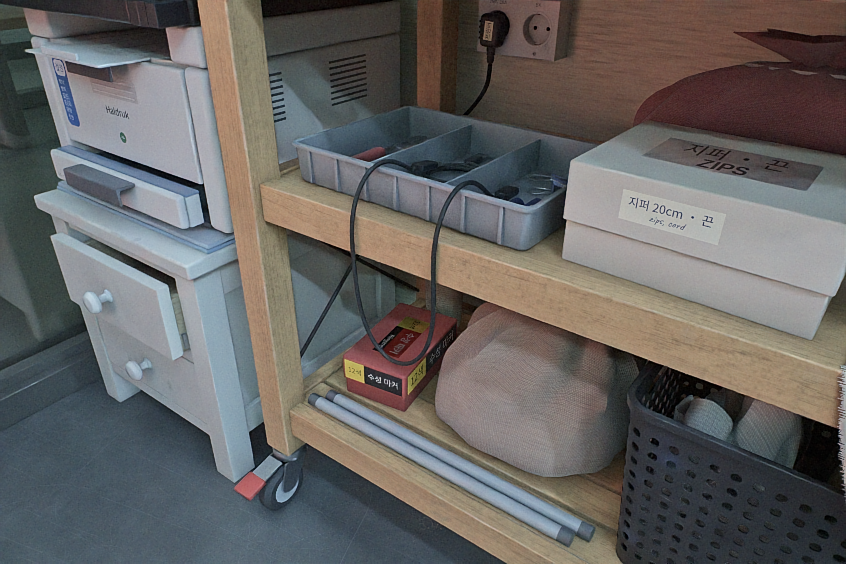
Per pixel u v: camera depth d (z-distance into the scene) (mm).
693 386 719
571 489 728
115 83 786
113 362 1065
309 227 654
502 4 835
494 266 528
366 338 884
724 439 543
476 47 927
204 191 823
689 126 596
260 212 690
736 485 508
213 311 820
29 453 1011
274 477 880
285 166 724
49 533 879
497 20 826
